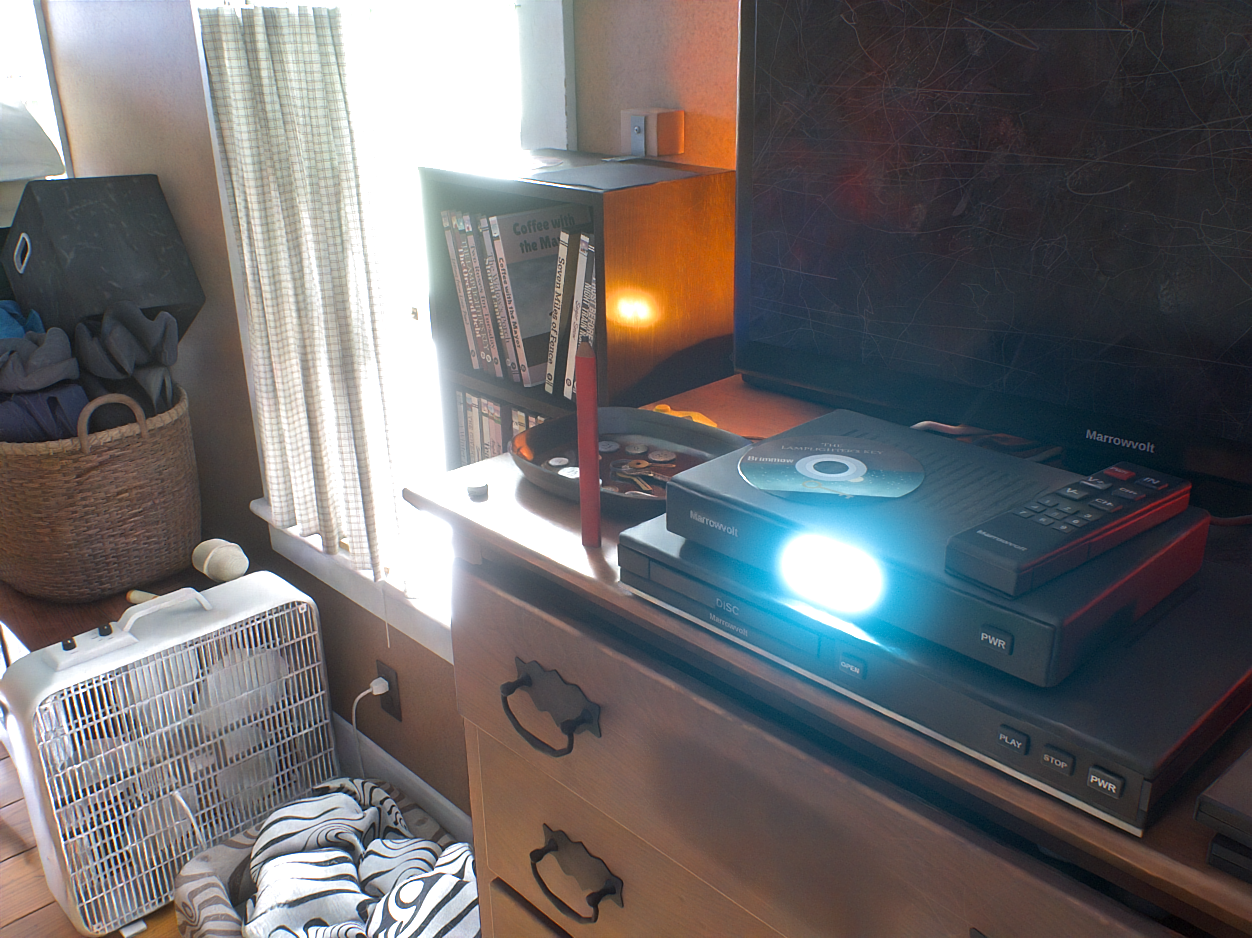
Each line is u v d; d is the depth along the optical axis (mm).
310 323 2031
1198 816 541
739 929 817
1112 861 574
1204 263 775
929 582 615
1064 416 873
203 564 2303
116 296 2211
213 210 2275
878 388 974
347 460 2007
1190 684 594
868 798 663
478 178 1231
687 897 853
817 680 675
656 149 1303
